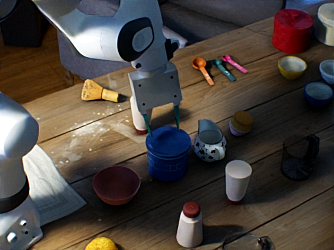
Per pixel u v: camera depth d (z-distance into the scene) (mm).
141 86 1510
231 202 1584
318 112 1867
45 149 1722
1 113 1234
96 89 1847
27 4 3270
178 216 1559
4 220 1412
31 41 3447
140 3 1390
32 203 1480
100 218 1548
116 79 1960
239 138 1774
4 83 3234
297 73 1934
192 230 1454
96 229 1522
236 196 1558
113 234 1512
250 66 2027
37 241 1488
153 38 1410
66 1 1180
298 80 1980
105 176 1608
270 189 1633
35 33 3404
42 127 1788
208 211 1574
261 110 1867
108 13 2442
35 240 1479
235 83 1959
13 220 1425
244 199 1606
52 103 1868
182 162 1614
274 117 1845
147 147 1600
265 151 1738
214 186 1637
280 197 1613
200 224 1459
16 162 1345
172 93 1538
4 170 1337
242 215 1566
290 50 2078
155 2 1420
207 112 1854
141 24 1372
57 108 1851
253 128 1807
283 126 1816
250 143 1760
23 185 1424
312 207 1589
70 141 1749
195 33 2703
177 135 1637
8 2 1037
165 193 1615
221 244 1497
